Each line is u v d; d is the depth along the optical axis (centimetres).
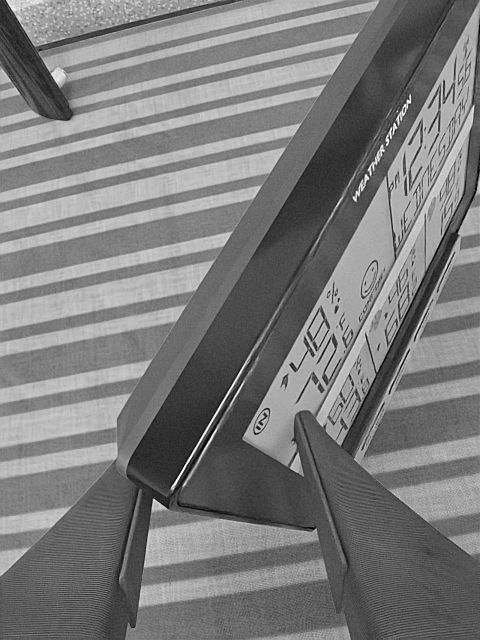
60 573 7.6
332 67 28.5
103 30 47.1
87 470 21.9
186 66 30.2
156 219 26.3
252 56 29.7
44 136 29.7
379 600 7.0
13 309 25.5
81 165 28.4
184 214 26.1
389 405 21.1
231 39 30.5
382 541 8.1
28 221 27.5
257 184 26.2
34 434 22.9
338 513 8.9
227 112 28.3
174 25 31.7
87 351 24.0
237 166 26.8
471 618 6.6
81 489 21.6
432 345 21.7
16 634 6.6
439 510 19.3
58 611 6.9
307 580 19.1
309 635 18.4
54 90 27.6
